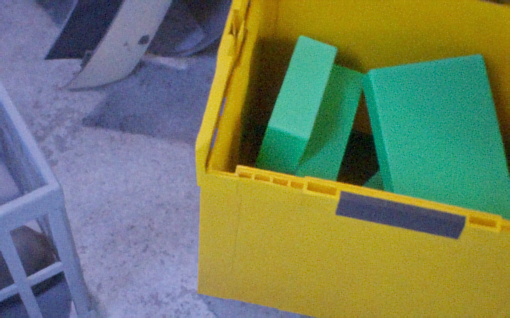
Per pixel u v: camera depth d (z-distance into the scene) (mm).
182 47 1122
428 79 830
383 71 829
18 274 764
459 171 828
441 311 846
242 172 698
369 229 721
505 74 870
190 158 1037
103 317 938
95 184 1020
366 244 748
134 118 1066
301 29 892
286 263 827
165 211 1002
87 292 877
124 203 1007
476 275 756
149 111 1071
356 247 758
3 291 780
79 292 854
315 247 778
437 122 829
